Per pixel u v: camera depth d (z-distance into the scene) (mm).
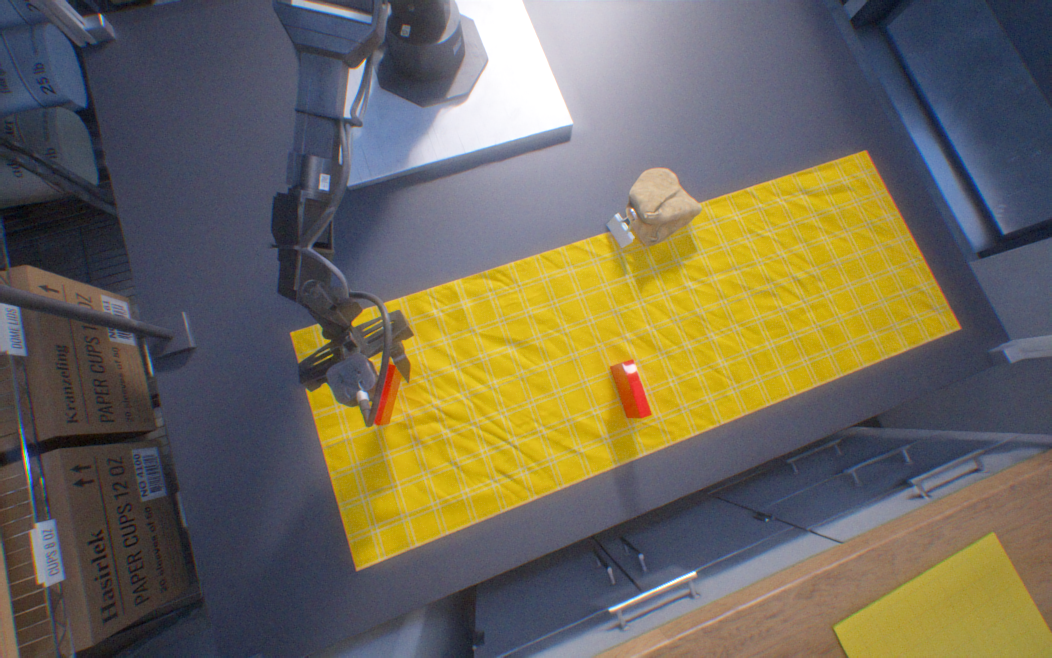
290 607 609
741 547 795
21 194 1248
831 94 852
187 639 1239
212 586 606
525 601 884
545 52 817
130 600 985
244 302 684
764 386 726
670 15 857
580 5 844
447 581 631
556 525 658
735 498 1025
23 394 952
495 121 762
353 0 407
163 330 634
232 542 618
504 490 661
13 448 843
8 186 1235
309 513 634
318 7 777
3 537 896
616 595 783
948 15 1716
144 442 1175
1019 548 639
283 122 747
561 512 662
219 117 740
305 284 455
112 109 727
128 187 704
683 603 688
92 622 887
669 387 712
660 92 821
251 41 772
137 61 747
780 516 860
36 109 1279
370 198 734
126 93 734
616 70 822
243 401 656
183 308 675
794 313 756
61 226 1500
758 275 764
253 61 765
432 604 979
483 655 742
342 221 722
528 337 709
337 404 665
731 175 799
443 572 633
